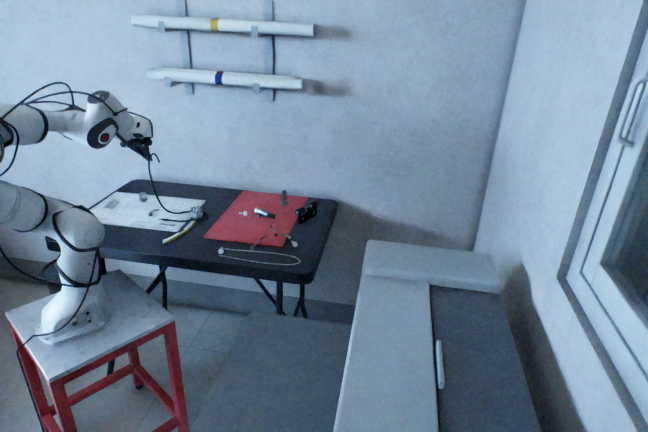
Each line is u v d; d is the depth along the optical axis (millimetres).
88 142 1389
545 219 1145
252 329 1203
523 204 1345
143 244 1603
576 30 1078
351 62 1777
